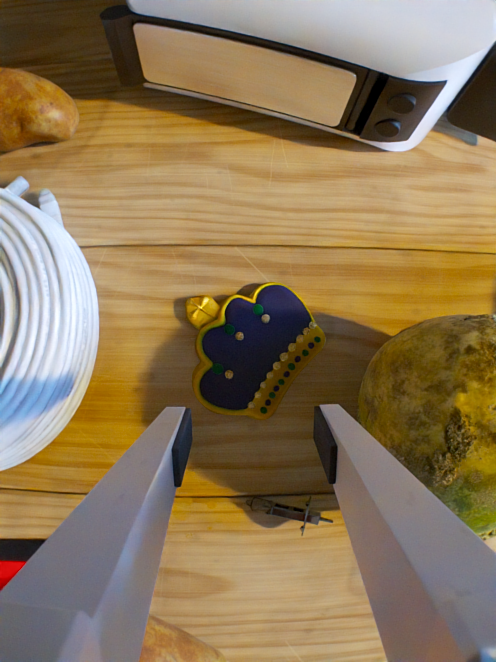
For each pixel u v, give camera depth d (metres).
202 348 0.267
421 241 0.299
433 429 0.175
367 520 0.089
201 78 0.260
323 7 0.203
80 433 0.260
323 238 0.294
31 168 0.289
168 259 0.283
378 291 0.290
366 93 0.243
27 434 0.215
